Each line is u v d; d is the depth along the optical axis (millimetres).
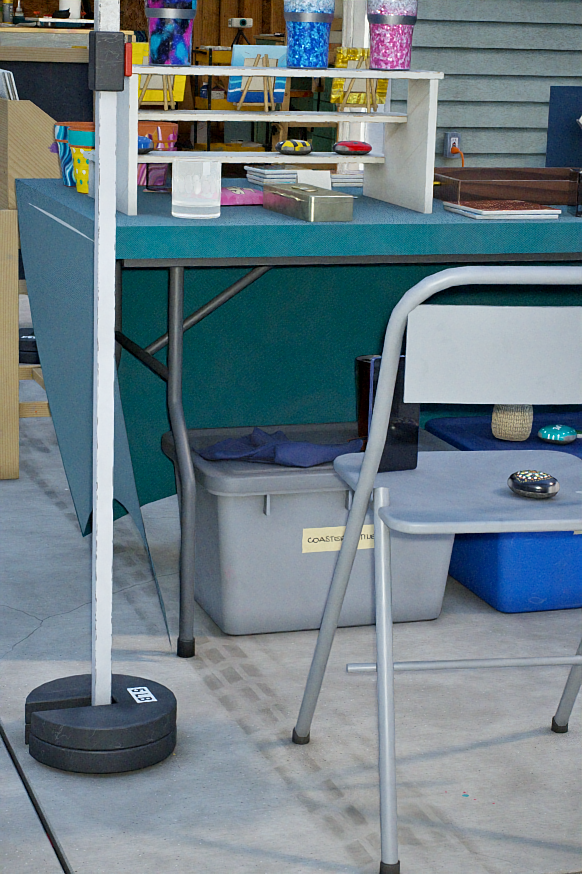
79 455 3621
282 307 3818
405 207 3289
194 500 3099
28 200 3489
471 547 3522
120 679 2828
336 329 3863
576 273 2241
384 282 3880
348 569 2527
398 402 2577
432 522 2350
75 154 3342
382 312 3889
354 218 3102
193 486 3093
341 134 8183
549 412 4050
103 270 2588
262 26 14434
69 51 5869
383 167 3380
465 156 8227
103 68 2515
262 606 3263
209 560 3302
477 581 3516
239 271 3775
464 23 8084
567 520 2382
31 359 5618
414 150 3238
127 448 3023
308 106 12372
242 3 14896
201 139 13329
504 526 2365
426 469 2616
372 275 3868
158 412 3773
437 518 2368
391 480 2550
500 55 8169
